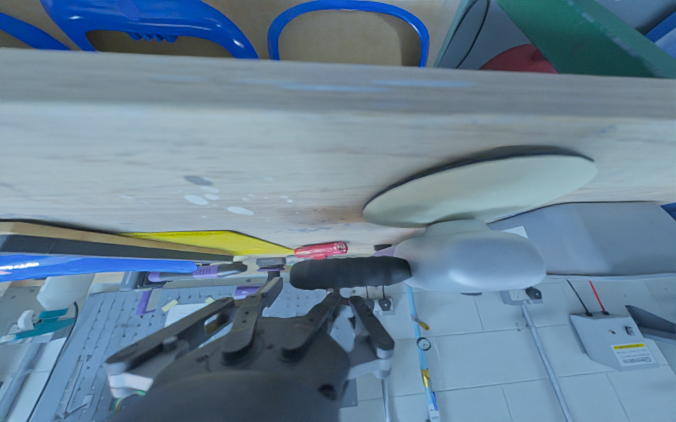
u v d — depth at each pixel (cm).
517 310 71.8
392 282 12.5
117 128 5.4
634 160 8.8
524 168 7.2
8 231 11.7
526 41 56.4
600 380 64.3
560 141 7.0
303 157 7.2
